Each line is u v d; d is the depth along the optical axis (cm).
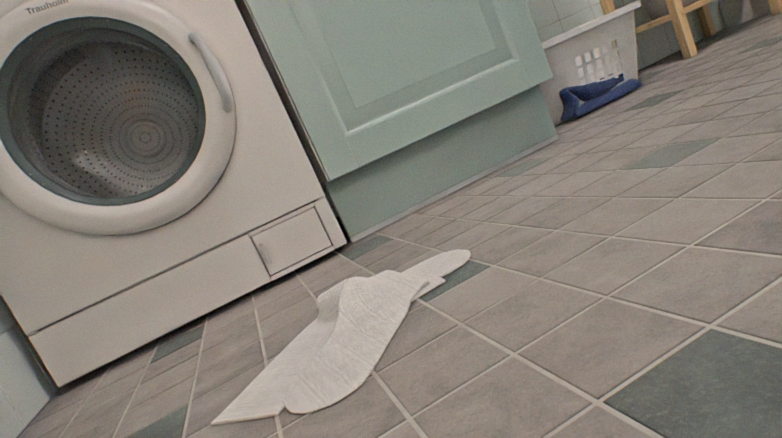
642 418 29.5
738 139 69.7
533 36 119.6
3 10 89.2
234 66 100.7
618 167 81.6
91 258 94.9
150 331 98.6
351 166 108.1
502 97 118.0
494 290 55.8
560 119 152.5
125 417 67.9
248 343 75.9
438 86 113.9
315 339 64.2
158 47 94.5
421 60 111.8
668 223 53.3
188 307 100.4
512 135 126.5
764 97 84.6
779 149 60.0
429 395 41.2
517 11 118.1
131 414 68.0
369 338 56.8
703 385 29.9
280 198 104.5
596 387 33.6
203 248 100.6
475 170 124.0
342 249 113.1
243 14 109.6
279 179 104.3
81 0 88.7
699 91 111.9
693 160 69.3
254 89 102.1
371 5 108.0
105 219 91.3
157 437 56.8
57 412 84.8
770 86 89.8
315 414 46.4
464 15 114.4
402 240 97.5
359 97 108.1
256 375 62.0
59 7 87.7
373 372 49.7
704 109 94.2
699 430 27.1
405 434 37.6
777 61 107.2
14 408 83.8
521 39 118.7
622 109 132.0
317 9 104.7
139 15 91.4
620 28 150.5
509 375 39.2
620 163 83.4
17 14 86.2
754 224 45.5
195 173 95.4
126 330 97.4
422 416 38.9
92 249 94.8
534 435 31.8
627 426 29.4
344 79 107.0
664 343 35.0
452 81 114.9
